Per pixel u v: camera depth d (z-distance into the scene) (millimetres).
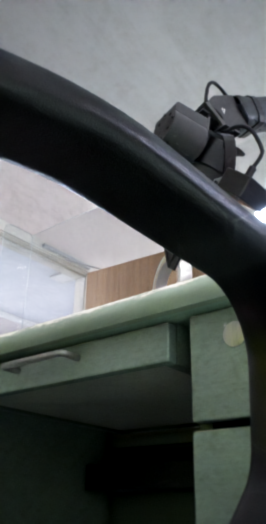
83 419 1068
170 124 762
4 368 805
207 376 610
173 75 3325
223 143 795
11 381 838
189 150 776
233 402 577
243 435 556
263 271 325
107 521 1194
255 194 747
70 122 217
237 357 594
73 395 867
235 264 321
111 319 708
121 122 231
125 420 1067
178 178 257
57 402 921
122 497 1196
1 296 6117
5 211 3509
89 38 3086
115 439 1254
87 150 233
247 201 743
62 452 1148
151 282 3569
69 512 1119
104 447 1249
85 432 1215
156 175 252
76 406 949
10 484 1027
